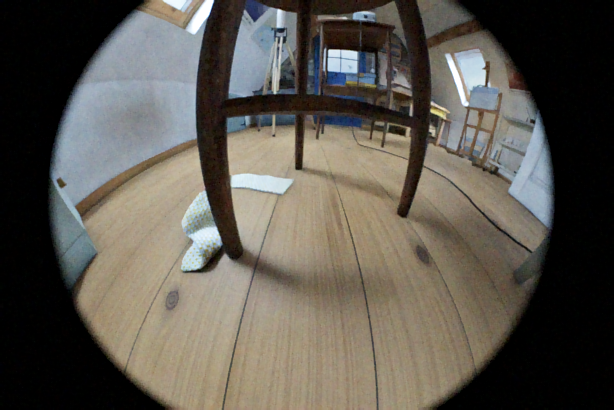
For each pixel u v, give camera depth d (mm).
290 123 2305
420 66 75
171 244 147
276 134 1091
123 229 145
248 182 306
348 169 384
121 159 367
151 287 84
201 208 174
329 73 1934
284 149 590
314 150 570
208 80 56
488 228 134
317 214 217
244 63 1156
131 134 401
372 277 123
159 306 70
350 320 87
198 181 334
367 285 116
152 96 459
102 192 253
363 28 343
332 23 365
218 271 127
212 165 87
